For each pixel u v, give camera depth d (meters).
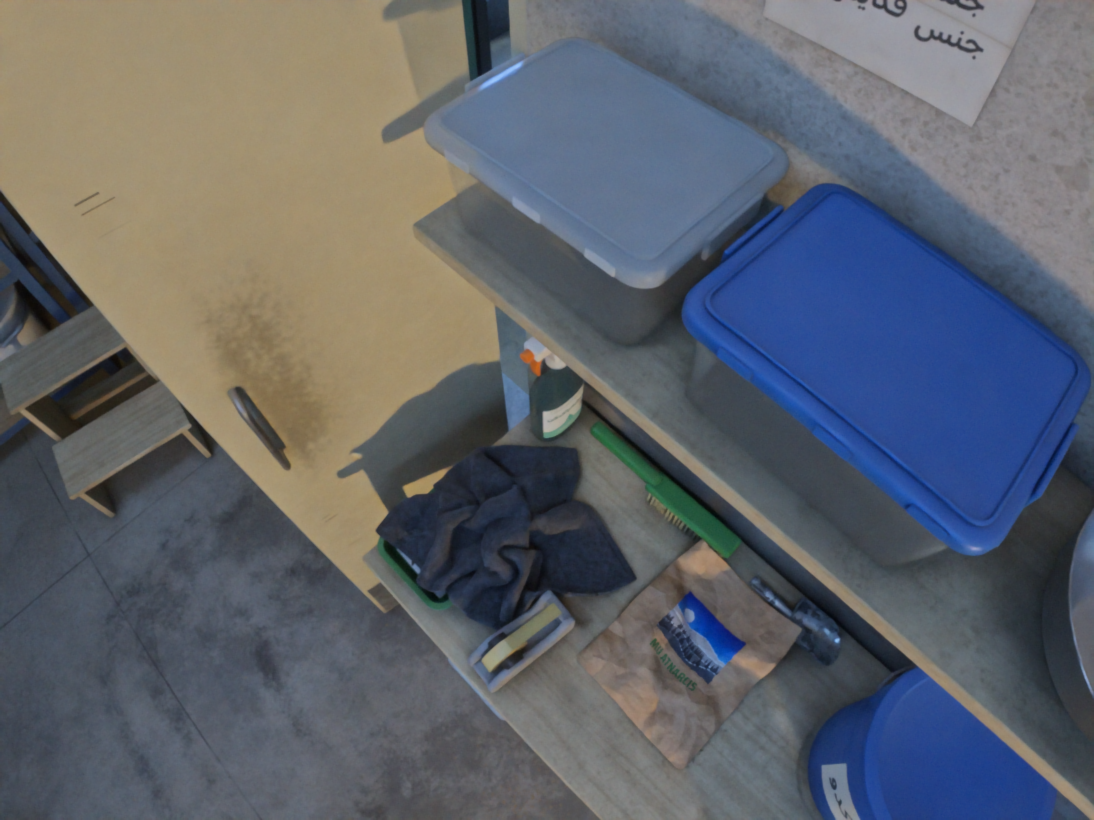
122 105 0.490
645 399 0.529
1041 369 0.405
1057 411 0.386
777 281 0.439
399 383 1.033
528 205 0.477
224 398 0.814
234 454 0.904
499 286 0.584
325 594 1.799
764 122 0.524
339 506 1.194
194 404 0.787
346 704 1.657
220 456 2.002
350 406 0.996
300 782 1.560
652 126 0.516
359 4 0.556
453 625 0.967
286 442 0.960
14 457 1.997
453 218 0.625
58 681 1.659
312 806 1.533
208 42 0.499
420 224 0.621
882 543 0.469
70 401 1.951
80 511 1.909
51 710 1.619
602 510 1.053
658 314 0.531
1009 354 0.411
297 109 0.597
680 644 0.943
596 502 1.060
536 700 0.915
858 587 0.453
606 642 0.948
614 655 0.936
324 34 0.557
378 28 0.585
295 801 1.538
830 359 0.408
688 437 0.512
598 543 1.022
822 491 0.489
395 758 1.594
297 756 1.591
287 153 0.625
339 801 1.541
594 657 0.937
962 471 0.370
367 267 0.809
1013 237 0.421
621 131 0.512
